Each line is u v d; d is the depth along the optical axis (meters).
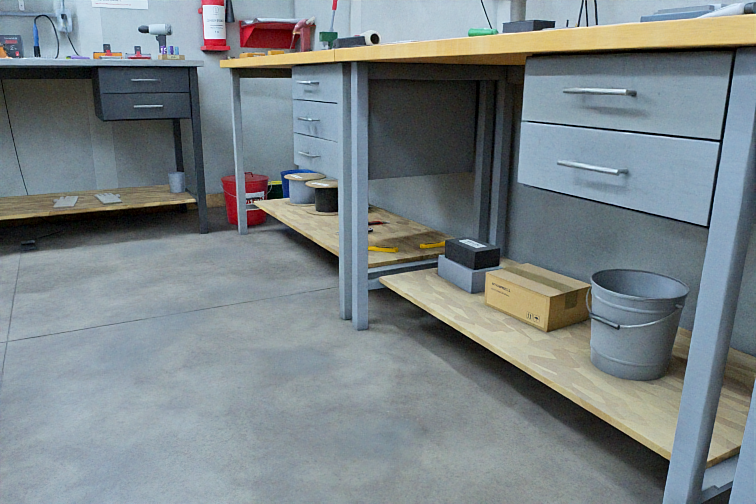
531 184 1.180
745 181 0.804
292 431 1.429
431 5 2.487
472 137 2.213
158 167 3.669
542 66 1.113
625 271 1.431
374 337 1.955
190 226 3.385
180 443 1.376
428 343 1.913
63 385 1.627
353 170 1.876
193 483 1.239
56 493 1.200
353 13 3.111
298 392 1.608
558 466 1.304
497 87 2.186
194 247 2.968
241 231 3.201
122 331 1.980
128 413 1.496
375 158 2.043
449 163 2.193
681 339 1.520
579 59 1.033
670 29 0.826
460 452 1.353
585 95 1.032
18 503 1.168
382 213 2.918
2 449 1.339
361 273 1.954
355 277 1.963
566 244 1.981
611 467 1.300
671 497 0.968
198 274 2.562
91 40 3.327
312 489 1.226
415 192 2.789
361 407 1.537
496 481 1.255
